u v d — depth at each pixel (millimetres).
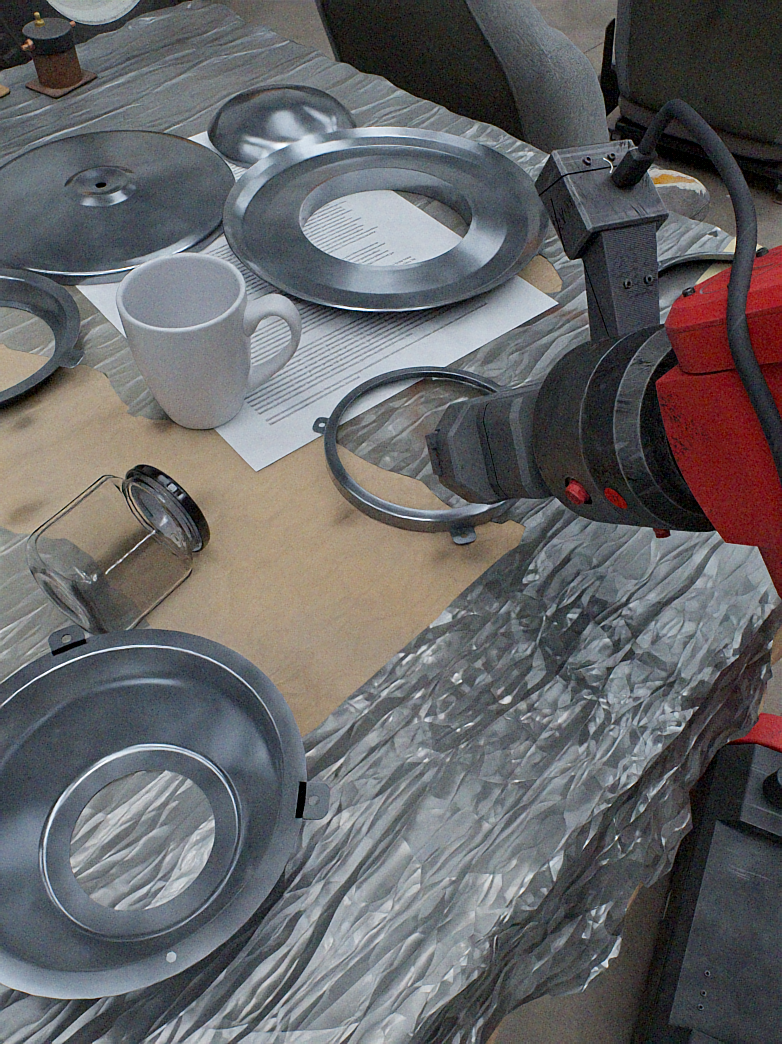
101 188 827
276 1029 423
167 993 432
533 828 483
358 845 477
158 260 624
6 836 460
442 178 839
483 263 764
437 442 483
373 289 741
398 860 472
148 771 502
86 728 498
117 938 446
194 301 655
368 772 502
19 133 932
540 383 490
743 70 2031
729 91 2077
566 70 1308
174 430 667
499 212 810
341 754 509
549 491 447
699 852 1094
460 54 1329
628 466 364
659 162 2421
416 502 625
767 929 1031
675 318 315
